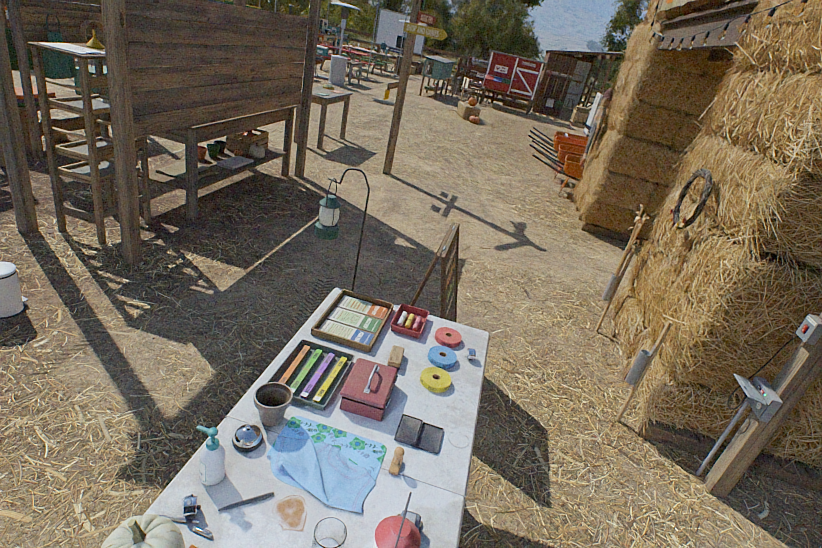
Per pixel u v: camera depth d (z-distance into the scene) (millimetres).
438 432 1553
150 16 3012
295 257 3985
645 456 2731
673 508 2431
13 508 1786
